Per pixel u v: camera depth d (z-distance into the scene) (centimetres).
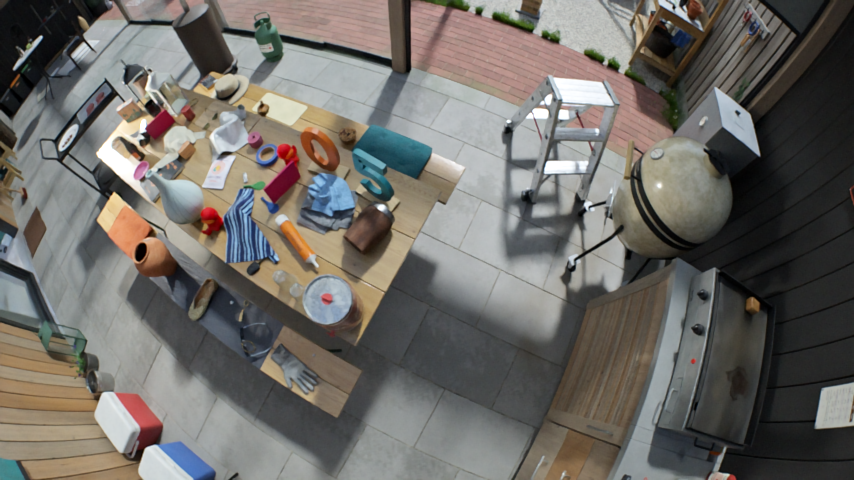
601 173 227.6
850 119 44.4
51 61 372.8
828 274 55.6
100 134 256.7
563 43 291.9
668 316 98.3
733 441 61.7
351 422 164.3
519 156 232.0
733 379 73.3
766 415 62.9
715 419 68.8
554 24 306.9
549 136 172.3
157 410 158.3
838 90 49.9
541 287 194.4
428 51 279.0
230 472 147.2
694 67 229.4
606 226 210.3
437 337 183.7
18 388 79.8
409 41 238.7
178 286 146.0
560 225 210.6
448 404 168.8
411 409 167.7
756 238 109.6
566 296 191.9
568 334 182.7
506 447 157.9
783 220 91.0
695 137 138.7
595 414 114.8
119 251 202.4
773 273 90.5
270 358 134.3
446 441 160.3
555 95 157.1
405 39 235.2
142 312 184.4
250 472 148.6
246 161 139.5
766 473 46.6
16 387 78.5
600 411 112.7
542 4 325.3
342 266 120.4
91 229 210.2
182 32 210.5
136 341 175.8
